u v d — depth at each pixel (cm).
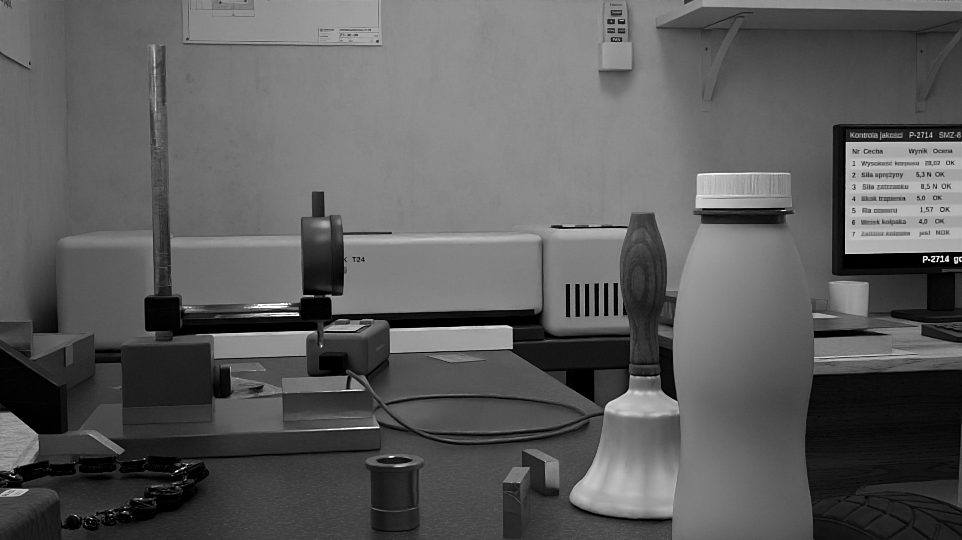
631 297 65.8
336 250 84.8
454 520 63.9
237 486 72.0
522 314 225.4
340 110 265.3
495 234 227.9
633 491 64.2
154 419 83.6
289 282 217.9
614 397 279.5
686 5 255.8
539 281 226.0
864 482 271.8
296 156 264.3
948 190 269.7
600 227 227.7
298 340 214.4
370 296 220.6
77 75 255.6
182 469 72.1
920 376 272.7
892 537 153.5
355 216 267.1
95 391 108.7
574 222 275.7
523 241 225.0
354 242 219.7
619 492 64.5
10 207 197.3
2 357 52.7
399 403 100.6
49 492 56.8
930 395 273.4
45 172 229.2
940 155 268.9
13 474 71.1
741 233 50.9
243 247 216.2
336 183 266.0
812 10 252.9
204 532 62.1
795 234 284.9
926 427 273.6
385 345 120.7
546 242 223.8
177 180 260.2
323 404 84.6
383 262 220.6
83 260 207.8
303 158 264.5
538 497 68.6
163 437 79.5
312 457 79.9
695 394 51.5
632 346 66.5
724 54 269.7
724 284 50.6
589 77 274.4
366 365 111.3
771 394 50.3
